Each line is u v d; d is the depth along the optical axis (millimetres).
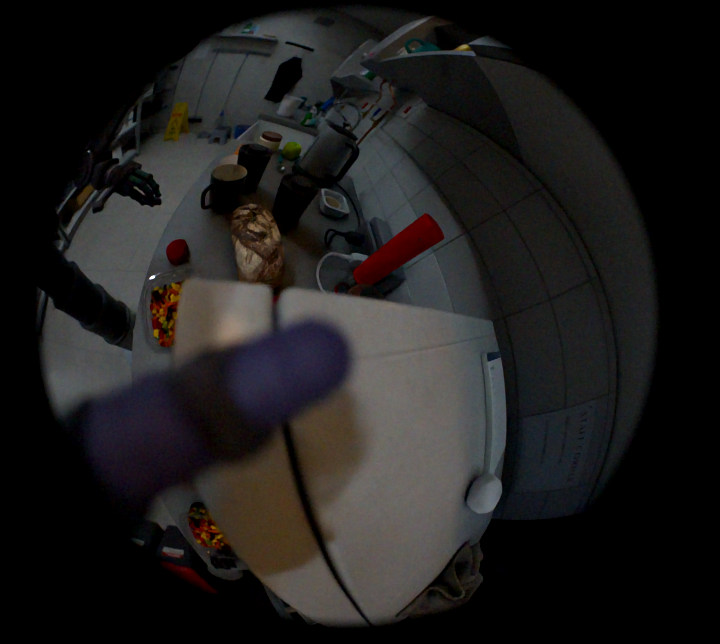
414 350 76
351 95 856
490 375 127
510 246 231
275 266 249
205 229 264
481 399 116
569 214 103
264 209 262
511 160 175
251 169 276
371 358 61
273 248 244
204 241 259
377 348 63
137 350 140
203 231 260
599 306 79
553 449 99
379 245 400
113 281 450
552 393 145
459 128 251
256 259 221
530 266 201
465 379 103
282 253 264
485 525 87
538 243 180
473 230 296
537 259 187
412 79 167
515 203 204
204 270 250
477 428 100
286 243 374
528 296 208
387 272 308
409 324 79
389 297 506
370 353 60
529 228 190
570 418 94
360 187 652
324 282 402
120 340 228
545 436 126
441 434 70
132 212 545
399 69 139
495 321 264
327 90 1071
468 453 83
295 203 301
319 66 639
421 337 82
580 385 97
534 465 118
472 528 65
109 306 168
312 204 470
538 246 181
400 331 74
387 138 504
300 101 562
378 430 52
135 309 575
